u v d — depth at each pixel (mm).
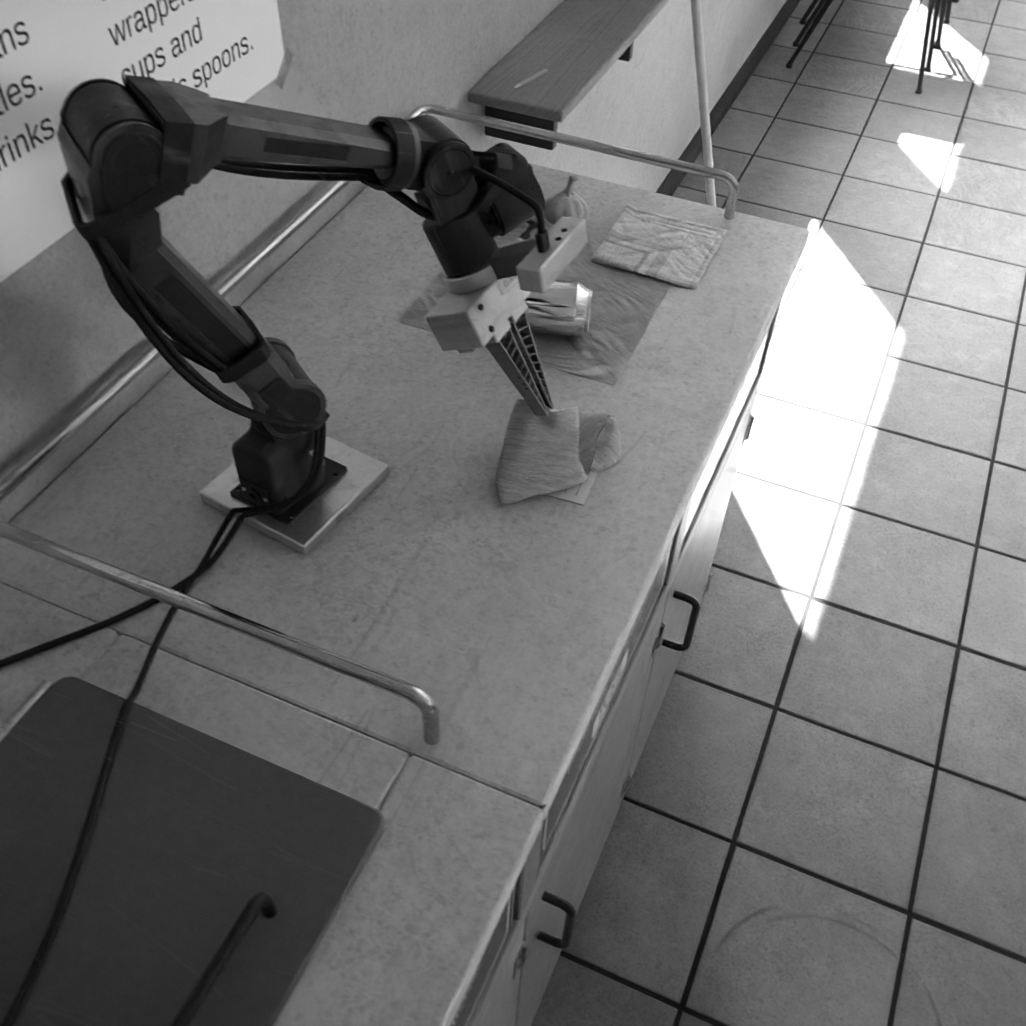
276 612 975
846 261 3138
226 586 995
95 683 918
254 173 863
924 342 2872
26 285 970
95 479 1089
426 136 880
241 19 1129
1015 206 3373
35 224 954
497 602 987
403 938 770
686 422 1167
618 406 1184
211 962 710
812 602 2239
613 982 1693
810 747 1996
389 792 852
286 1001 732
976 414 2669
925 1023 1658
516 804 846
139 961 746
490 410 1175
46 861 796
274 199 1302
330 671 931
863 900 1793
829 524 2396
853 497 2457
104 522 1048
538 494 1071
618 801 1715
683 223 1447
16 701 904
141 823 818
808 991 1688
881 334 2893
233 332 888
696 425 1164
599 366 1231
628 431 1155
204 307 857
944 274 3100
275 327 1273
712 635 2174
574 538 1045
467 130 1771
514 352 1040
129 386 1157
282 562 1017
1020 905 1792
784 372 2772
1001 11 4473
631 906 1779
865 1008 1672
